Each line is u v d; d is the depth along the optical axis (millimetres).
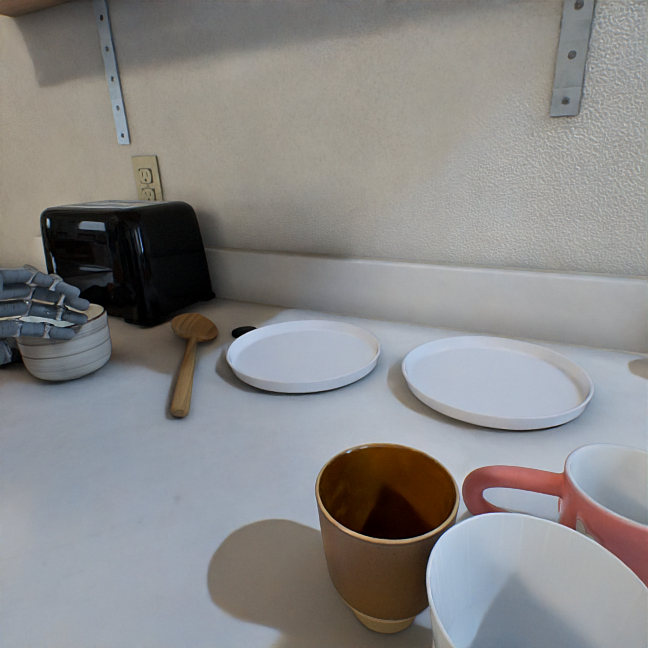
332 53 672
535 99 576
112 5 821
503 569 228
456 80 610
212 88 784
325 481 266
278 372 573
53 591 298
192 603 286
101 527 348
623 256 589
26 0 846
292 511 357
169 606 285
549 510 348
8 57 989
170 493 381
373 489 294
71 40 892
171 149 868
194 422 483
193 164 856
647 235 570
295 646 259
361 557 223
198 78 790
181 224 797
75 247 773
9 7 880
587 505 255
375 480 292
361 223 741
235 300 891
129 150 918
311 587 293
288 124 741
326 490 267
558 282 615
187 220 810
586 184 582
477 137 621
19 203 1146
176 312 837
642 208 563
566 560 214
